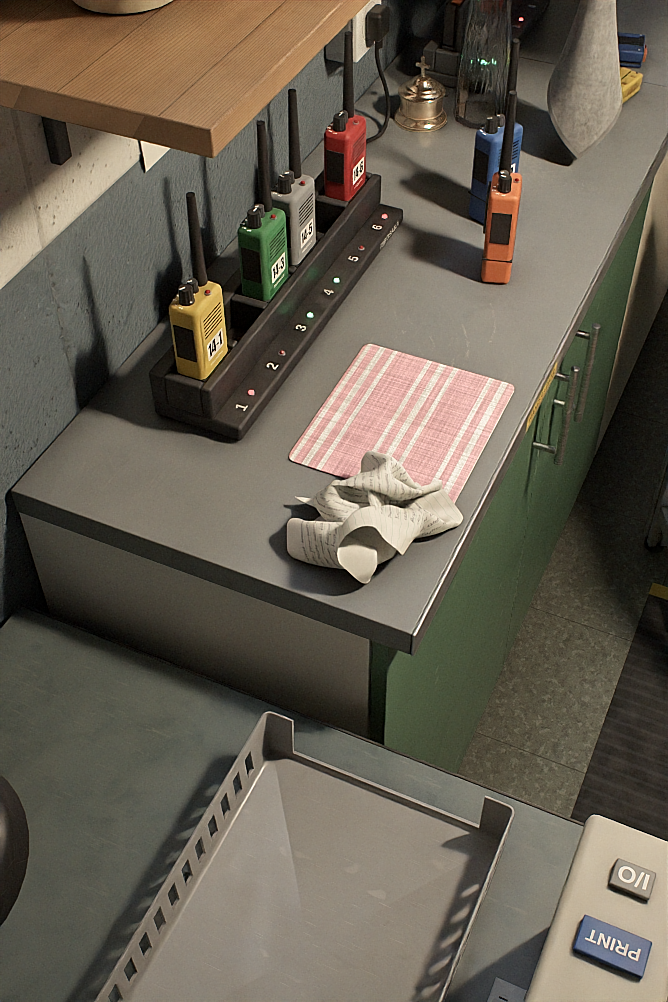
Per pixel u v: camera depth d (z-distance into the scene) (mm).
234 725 1196
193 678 1235
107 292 1295
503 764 2022
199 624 1258
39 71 896
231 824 1116
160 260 1383
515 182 1394
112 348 1342
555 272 1487
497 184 1392
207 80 886
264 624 1203
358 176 1487
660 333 2819
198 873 1078
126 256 1309
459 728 1775
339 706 1251
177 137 854
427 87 1696
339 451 1264
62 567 1300
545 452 1727
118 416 1306
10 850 715
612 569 2318
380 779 1153
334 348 1386
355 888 1073
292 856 1094
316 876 1081
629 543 2364
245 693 1223
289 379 1348
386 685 1187
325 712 1272
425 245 1528
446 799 1138
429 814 1122
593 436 2266
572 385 1486
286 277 1371
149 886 1079
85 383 1311
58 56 913
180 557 1179
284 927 1048
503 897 1070
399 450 1265
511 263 1448
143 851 1102
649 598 2266
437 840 1104
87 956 1035
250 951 1033
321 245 1415
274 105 1536
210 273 1487
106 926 1053
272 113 1538
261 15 960
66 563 1290
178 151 1345
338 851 1097
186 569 1190
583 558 2338
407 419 1298
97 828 1118
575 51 1538
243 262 1317
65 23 952
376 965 1024
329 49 1620
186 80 886
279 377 1318
